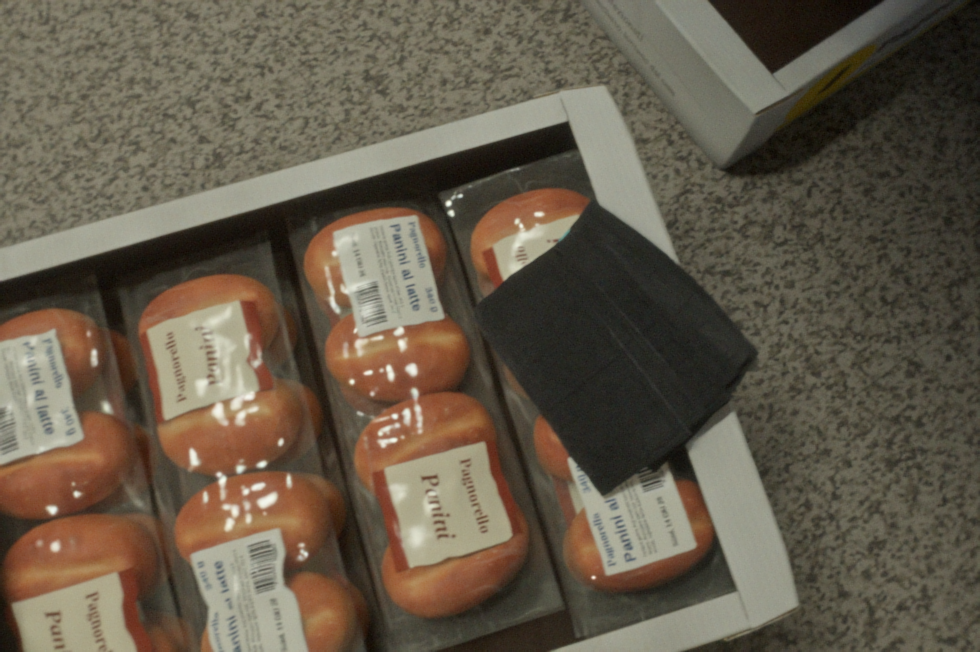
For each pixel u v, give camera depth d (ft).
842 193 3.343
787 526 3.051
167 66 3.492
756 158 3.380
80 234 2.302
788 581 2.087
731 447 2.159
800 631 2.968
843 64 3.010
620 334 2.175
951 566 3.015
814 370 3.181
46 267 2.282
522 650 2.491
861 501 3.069
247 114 3.439
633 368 2.140
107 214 3.344
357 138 3.412
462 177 2.764
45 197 3.362
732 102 2.971
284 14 3.544
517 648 2.493
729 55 2.950
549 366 2.202
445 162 2.605
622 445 2.158
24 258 2.287
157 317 2.361
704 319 2.213
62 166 3.392
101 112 3.446
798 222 3.317
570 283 2.221
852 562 3.021
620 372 2.155
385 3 3.552
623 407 2.149
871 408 3.147
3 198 3.363
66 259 2.287
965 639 2.958
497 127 2.366
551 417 2.230
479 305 2.270
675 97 3.306
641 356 2.145
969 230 3.304
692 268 3.276
